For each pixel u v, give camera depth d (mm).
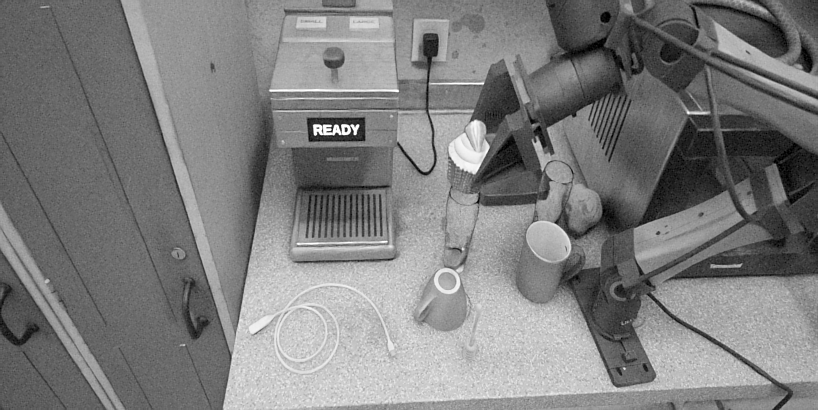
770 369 781
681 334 815
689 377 766
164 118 607
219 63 808
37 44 541
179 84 632
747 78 424
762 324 835
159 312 831
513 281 870
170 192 678
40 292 781
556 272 790
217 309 837
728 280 892
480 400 734
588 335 807
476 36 1093
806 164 569
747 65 491
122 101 590
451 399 728
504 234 940
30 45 541
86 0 516
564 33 555
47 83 569
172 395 990
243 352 761
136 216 700
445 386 740
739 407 901
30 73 560
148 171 654
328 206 909
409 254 899
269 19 1038
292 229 884
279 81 685
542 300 833
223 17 834
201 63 719
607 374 764
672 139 733
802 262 871
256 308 812
